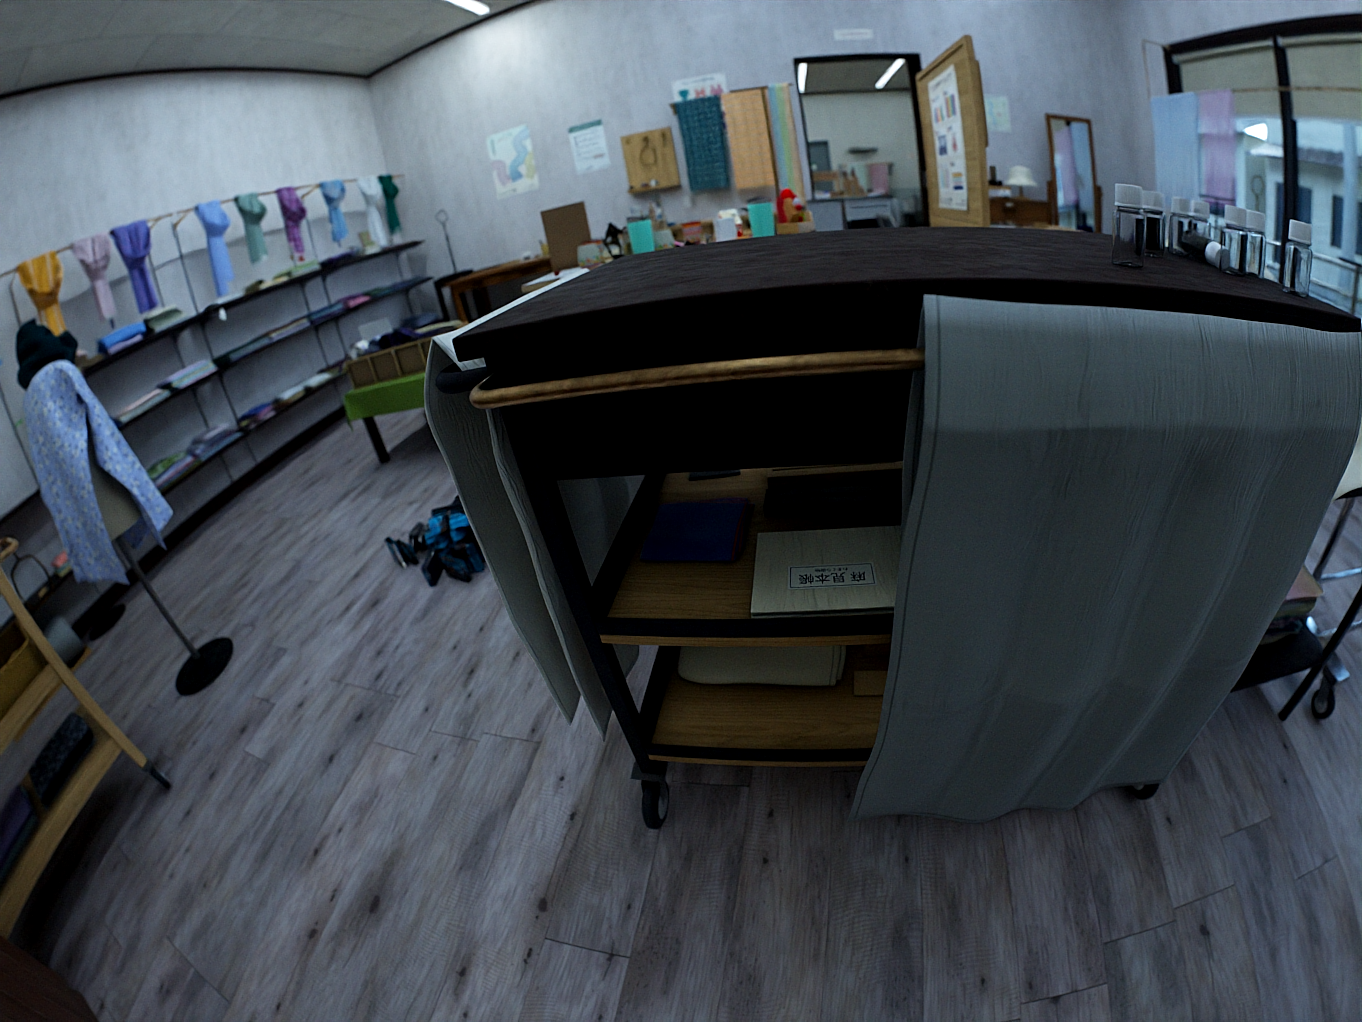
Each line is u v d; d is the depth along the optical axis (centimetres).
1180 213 44.9
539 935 65.8
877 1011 48.6
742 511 79.3
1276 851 39.7
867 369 34.6
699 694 86.4
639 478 102.4
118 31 88.5
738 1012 52.5
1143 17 194.5
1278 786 49.1
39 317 114.5
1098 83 261.3
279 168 280.5
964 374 31.8
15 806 42.4
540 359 46.2
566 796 90.5
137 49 114.5
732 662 87.5
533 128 369.5
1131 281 31.4
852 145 910.8
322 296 348.1
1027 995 43.2
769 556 69.4
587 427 49.1
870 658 86.5
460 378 47.9
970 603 39.7
